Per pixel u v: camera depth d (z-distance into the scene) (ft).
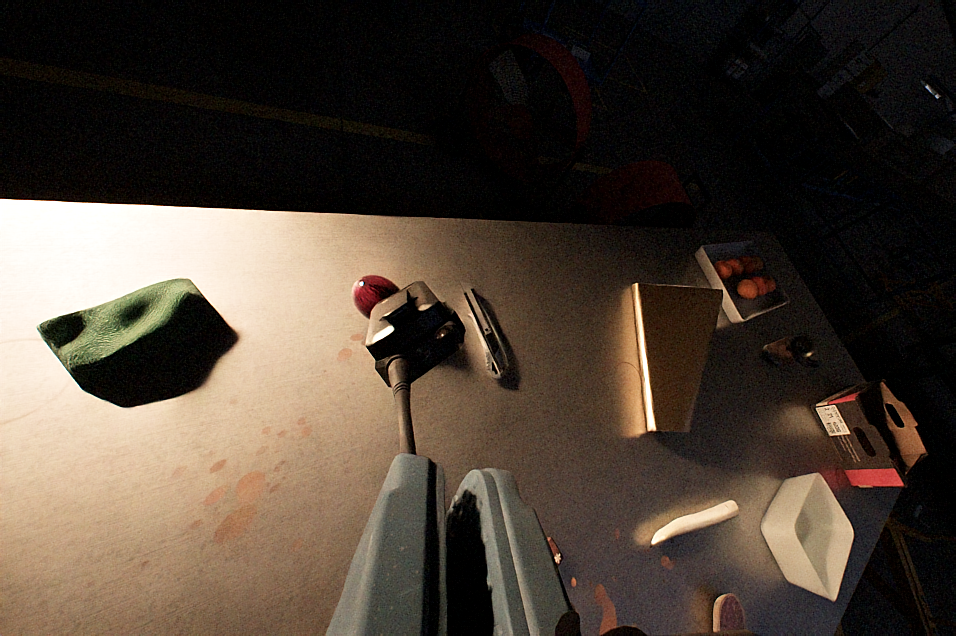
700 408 2.274
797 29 20.533
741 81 21.585
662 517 1.753
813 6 19.410
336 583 1.071
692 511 1.861
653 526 1.704
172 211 1.313
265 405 1.184
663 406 1.957
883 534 4.979
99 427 0.981
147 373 1.079
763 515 2.108
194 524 0.985
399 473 0.227
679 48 18.919
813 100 12.409
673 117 13.158
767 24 17.606
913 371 9.444
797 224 14.734
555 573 0.200
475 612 0.194
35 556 0.839
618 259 2.590
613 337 2.178
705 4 17.085
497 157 6.201
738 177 13.704
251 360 1.222
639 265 2.690
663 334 2.215
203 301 1.199
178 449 1.037
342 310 1.451
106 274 1.138
